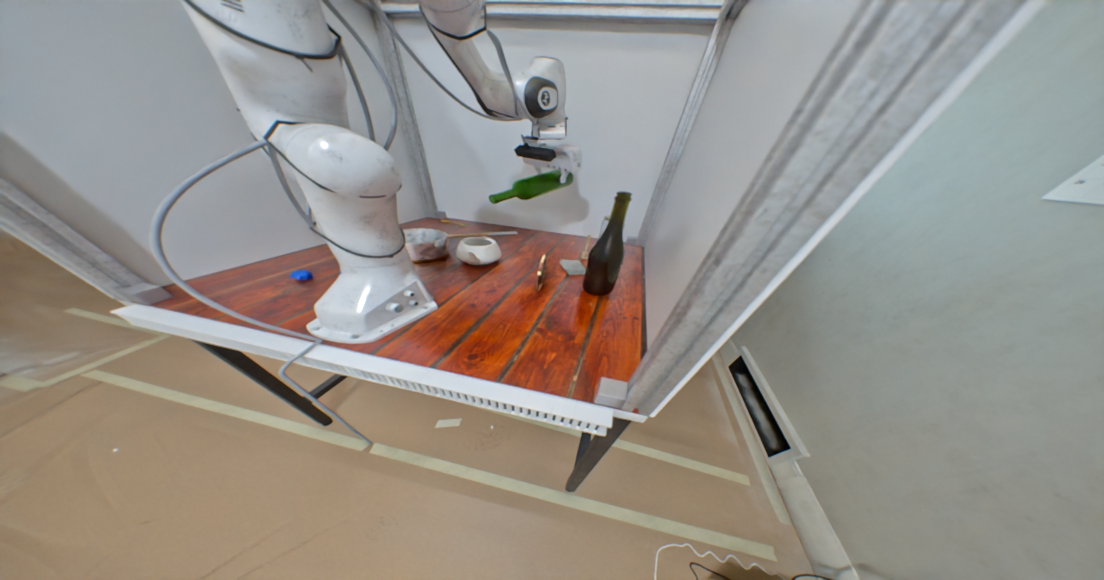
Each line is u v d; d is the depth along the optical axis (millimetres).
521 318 550
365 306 440
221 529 710
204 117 532
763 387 1119
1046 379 472
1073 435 433
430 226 1083
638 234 1073
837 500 745
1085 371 438
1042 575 425
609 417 361
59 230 408
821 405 872
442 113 931
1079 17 556
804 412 926
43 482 766
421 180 1097
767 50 339
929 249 700
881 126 121
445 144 1003
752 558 749
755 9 463
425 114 945
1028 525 449
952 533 527
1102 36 520
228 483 801
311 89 300
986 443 517
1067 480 427
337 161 286
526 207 1111
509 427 1040
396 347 443
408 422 1023
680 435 1070
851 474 730
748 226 164
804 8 269
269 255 698
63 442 861
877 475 672
